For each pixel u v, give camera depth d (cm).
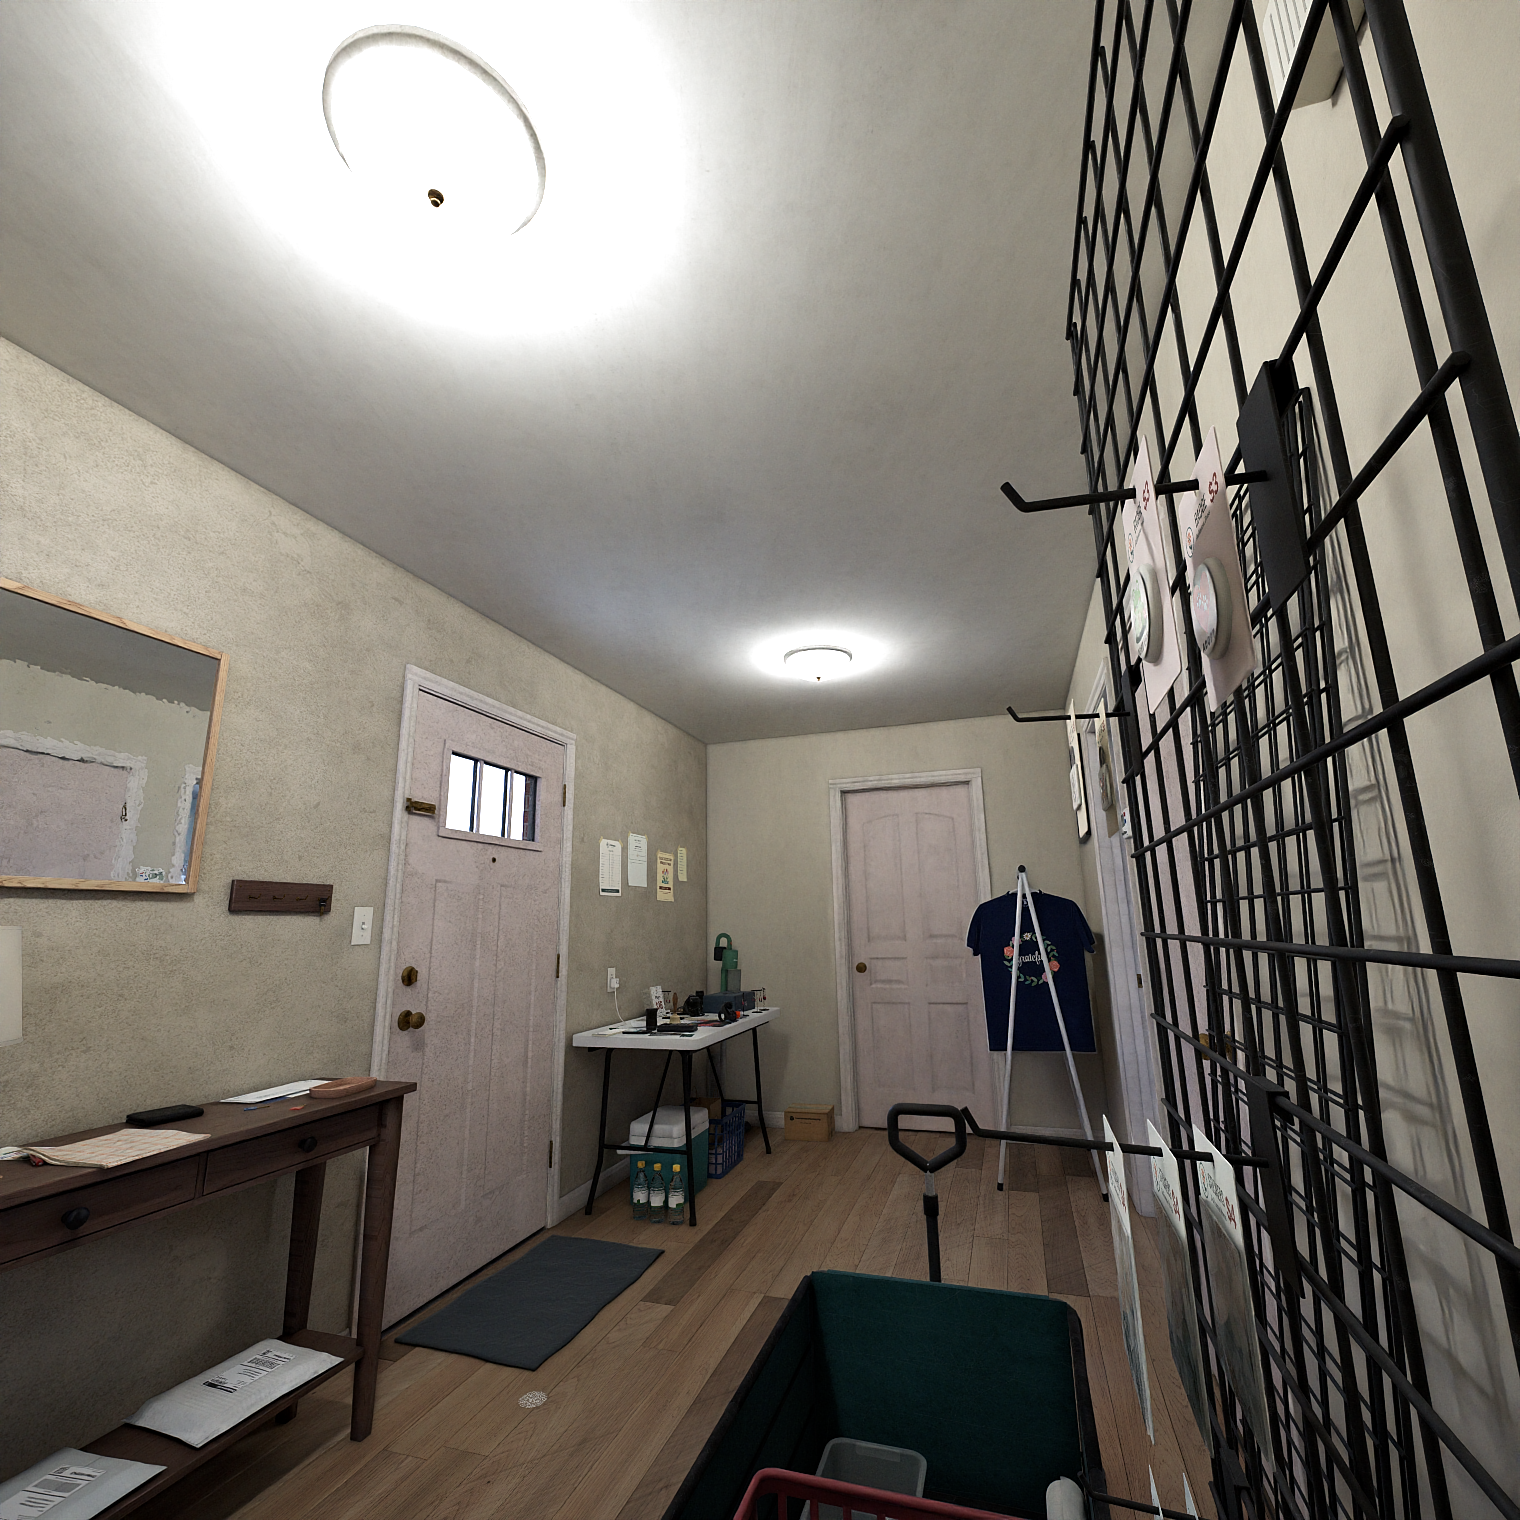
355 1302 215.7
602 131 118.9
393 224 133.7
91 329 155.3
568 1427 182.6
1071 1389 125.5
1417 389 70.1
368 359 165.0
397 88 106.6
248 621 203.8
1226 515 28.2
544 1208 304.7
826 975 460.6
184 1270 174.9
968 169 126.1
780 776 495.8
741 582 275.4
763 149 122.2
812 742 493.6
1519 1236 66.2
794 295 150.6
